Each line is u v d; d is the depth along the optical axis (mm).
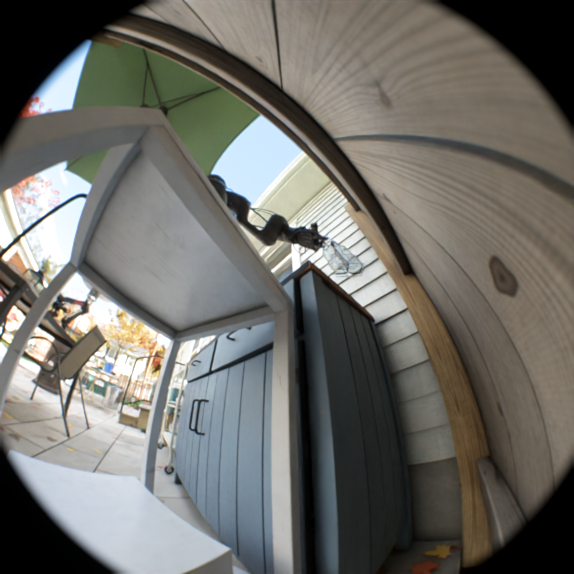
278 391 241
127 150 97
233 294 343
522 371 56
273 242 807
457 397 272
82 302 865
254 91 176
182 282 309
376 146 135
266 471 212
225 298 352
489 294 93
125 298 334
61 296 617
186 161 143
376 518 139
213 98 716
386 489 203
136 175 141
